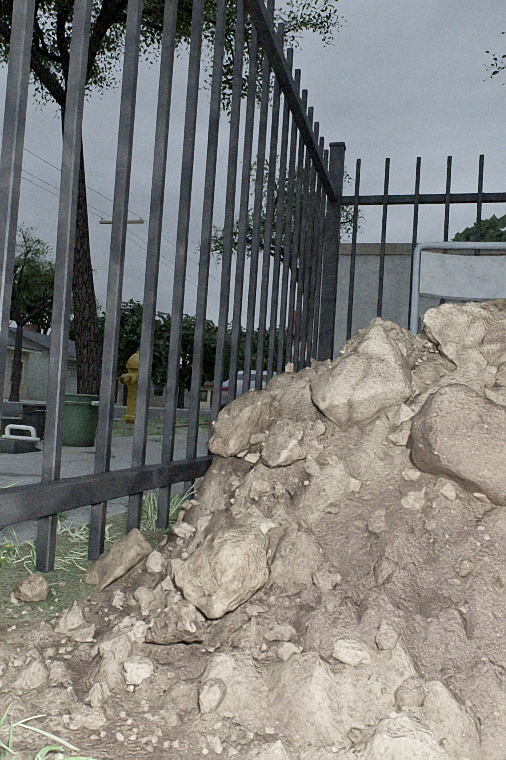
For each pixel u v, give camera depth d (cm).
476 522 56.9
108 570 77.7
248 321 158.6
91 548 87.8
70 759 35.3
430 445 56.5
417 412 60.6
